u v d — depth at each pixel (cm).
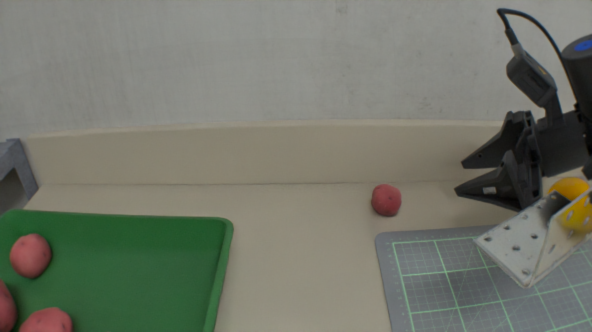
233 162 51.1
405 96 47.4
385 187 45.3
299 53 44.9
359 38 43.6
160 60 45.4
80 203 49.8
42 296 34.2
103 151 50.6
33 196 51.3
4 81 46.2
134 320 32.9
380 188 45.4
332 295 36.1
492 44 42.9
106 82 46.9
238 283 37.8
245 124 48.8
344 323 33.1
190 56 45.2
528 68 28.0
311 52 44.8
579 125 27.9
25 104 48.5
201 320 33.4
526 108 47.3
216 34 43.7
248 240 43.4
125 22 42.5
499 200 33.9
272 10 42.1
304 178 52.2
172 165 51.6
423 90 46.9
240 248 42.3
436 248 40.5
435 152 49.5
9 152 48.7
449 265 38.1
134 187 53.1
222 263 33.6
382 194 44.8
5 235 38.8
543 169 31.0
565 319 29.3
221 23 42.9
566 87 45.0
